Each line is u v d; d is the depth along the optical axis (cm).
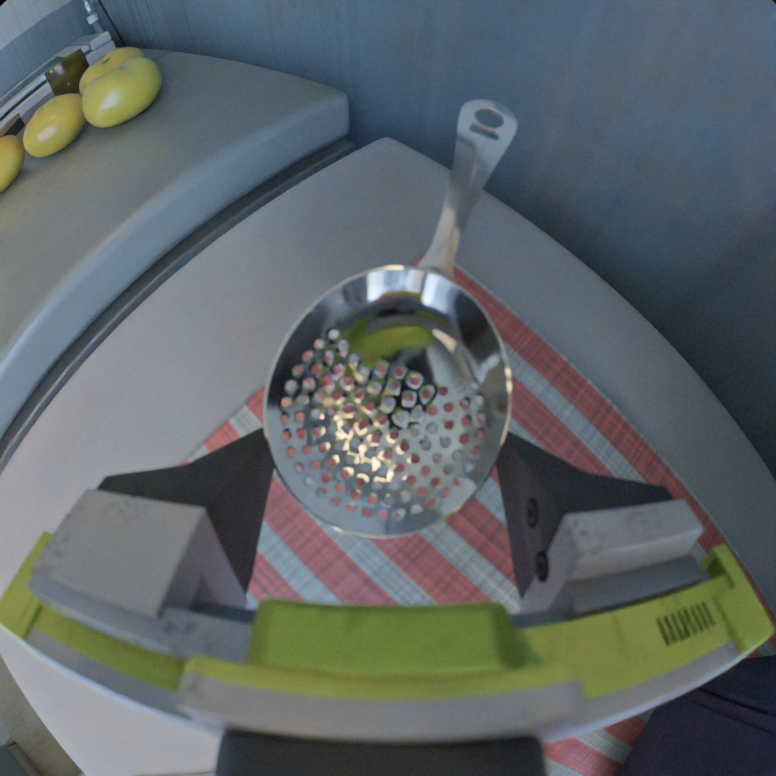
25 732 51.0
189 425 18.2
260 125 23.0
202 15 31.9
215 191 23.9
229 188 24.7
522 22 15.6
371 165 25.0
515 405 18.8
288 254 21.9
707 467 17.9
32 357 18.8
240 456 10.0
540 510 8.5
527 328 20.3
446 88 25.2
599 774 11.1
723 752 5.0
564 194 26.0
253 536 10.0
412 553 16.3
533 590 8.3
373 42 24.8
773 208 12.1
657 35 10.1
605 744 12.0
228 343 19.8
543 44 16.2
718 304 20.7
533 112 21.8
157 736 11.9
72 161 23.7
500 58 19.4
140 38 46.9
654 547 6.3
